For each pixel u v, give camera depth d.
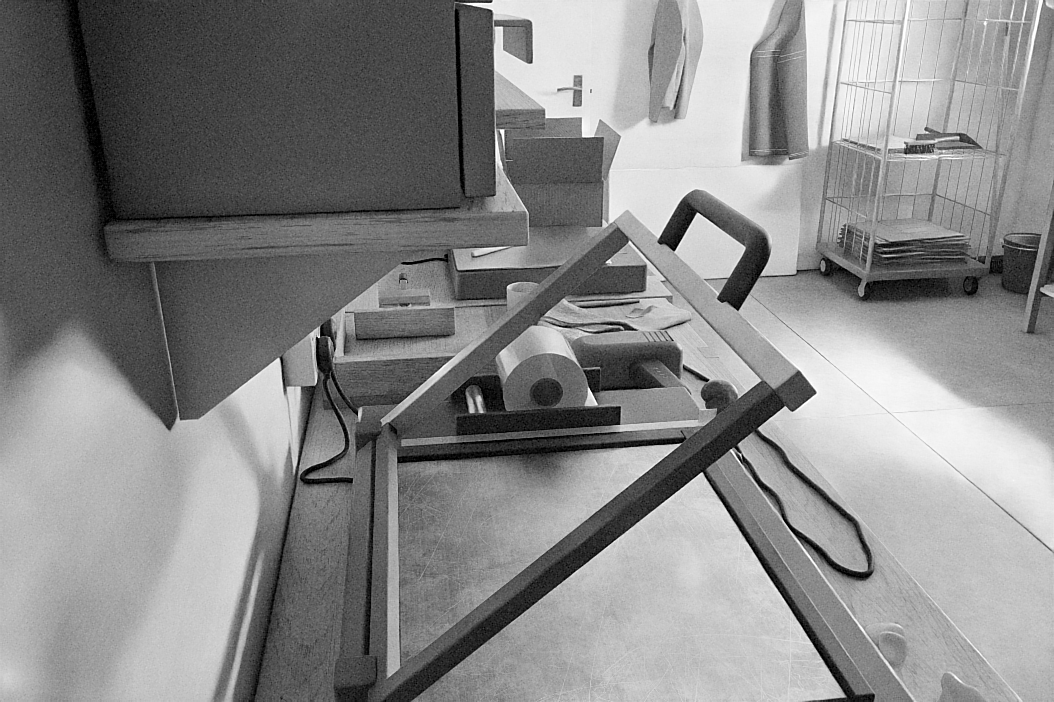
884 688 0.694
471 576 0.821
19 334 0.364
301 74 0.453
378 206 0.483
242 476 0.808
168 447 0.573
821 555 0.976
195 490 0.636
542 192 2.108
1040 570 2.444
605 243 0.959
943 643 0.844
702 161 4.746
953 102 4.812
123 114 0.449
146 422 0.529
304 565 0.963
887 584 0.928
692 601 0.787
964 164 4.954
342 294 0.571
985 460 3.012
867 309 4.427
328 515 1.054
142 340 0.530
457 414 1.063
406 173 0.479
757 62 4.560
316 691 0.790
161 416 0.561
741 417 0.569
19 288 0.367
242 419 0.823
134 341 0.515
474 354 0.987
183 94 0.449
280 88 0.454
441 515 0.917
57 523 0.392
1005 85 4.742
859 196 4.478
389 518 0.823
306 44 0.448
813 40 4.587
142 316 0.533
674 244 0.840
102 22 0.432
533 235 1.997
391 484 0.883
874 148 4.396
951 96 4.732
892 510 2.728
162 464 0.557
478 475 0.992
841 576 0.941
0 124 0.358
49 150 0.406
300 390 1.256
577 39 4.323
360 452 0.983
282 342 0.577
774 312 4.392
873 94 4.293
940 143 4.591
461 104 0.472
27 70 0.387
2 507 0.341
